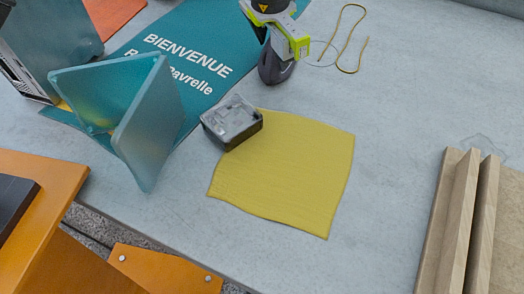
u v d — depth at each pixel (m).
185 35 0.643
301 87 0.573
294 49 0.447
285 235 0.426
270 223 0.435
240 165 0.482
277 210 0.443
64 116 0.524
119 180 0.464
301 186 0.466
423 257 0.403
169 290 1.100
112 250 1.168
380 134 0.521
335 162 0.489
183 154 0.491
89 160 0.481
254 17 0.475
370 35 0.658
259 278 0.396
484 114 0.550
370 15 0.696
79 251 0.569
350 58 0.618
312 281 0.395
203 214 0.439
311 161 0.489
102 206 0.442
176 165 0.480
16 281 0.366
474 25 0.688
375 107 0.552
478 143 0.516
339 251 0.416
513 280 0.386
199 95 0.555
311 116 0.537
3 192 0.410
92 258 0.612
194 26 0.659
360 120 0.535
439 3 0.730
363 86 0.578
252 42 0.635
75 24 0.525
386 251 0.418
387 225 0.437
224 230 0.428
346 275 0.400
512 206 0.440
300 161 0.488
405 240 0.426
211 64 0.598
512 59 0.631
